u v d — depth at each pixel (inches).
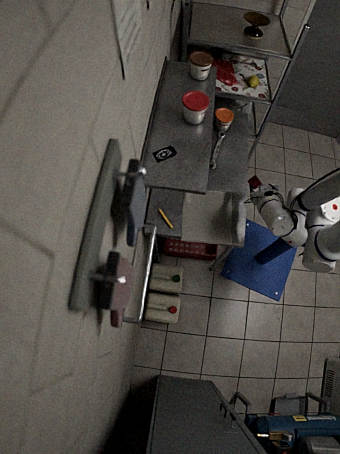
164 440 30.00
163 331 78.97
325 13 56.99
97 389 30.76
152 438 30.32
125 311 47.02
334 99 84.62
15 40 8.57
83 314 23.27
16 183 11.00
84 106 16.95
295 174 97.39
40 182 13.15
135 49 25.87
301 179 96.75
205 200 56.06
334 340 77.32
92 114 18.69
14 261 11.61
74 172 17.39
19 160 10.92
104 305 21.72
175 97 46.42
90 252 20.61
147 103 39.40
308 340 77.68
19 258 12.04
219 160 59.41
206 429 35.16
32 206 12.70
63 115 14.27
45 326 15.51
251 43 50.58
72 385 21.15
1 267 10.56
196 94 41.47
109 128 23.25
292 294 82.78
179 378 71.34
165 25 42.33
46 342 15.73
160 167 41.54
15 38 8.53
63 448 19.09
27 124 10.96
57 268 16.76
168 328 79.29
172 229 54.03
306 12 55.62
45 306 15.39
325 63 71.76
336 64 70.78
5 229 10.72
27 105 10.60
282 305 81.63
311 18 59.31
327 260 41.23
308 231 47.30
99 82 18.68
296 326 79.32
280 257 86.36
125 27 21.02
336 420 50.37
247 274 84.47
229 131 62.16
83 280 19.66
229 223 54.45
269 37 51.85
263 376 74.20
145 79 34.85
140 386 73.24
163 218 54.76
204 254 80.16
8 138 9.80
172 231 53.89
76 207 18.79
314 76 77.93
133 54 25.54
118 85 23.35
